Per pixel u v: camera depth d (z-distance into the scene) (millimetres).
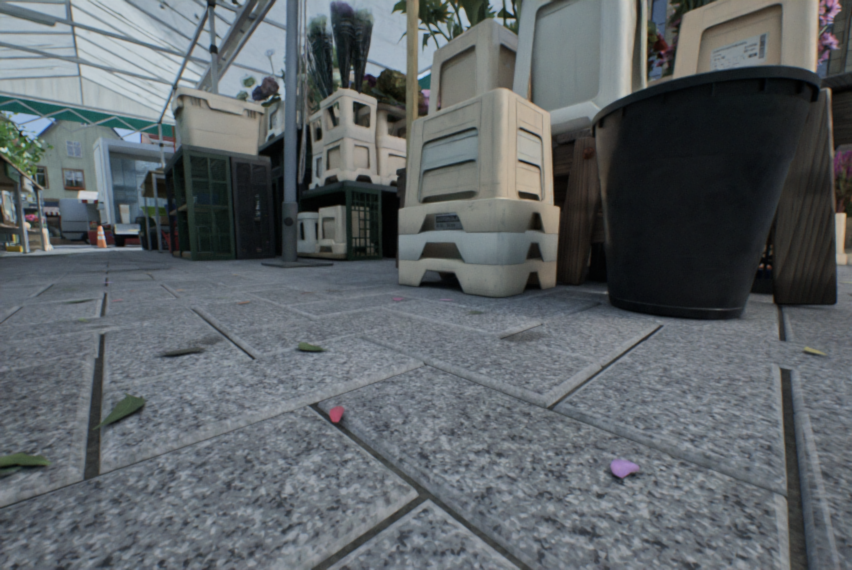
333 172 1860
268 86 2302
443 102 1196
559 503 133
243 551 111
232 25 3266
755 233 419
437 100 1185
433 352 316
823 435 175
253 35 3664
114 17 3794
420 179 763
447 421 196
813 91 393
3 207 4438
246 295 682
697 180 412
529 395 230
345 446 171
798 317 464
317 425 190
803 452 165
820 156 496
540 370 272
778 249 540
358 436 187
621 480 146
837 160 1638
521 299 624
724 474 155
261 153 2787
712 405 211
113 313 484
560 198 1292
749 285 446
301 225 2232
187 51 3808
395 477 149
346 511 129
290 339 360
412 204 781
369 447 178
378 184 1912
